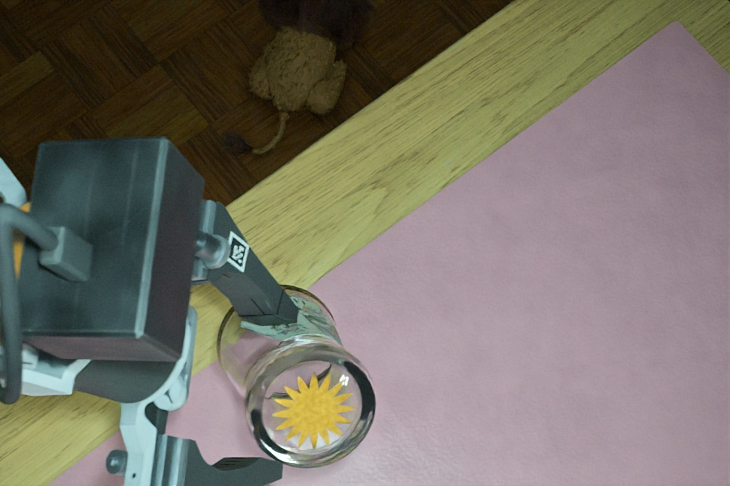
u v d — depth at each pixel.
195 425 0.742
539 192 0.784
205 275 0.459
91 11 1.684
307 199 0.785
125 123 1.634
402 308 0.762
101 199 0.293
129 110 1.640
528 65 0.812
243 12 1.682
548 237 0.775
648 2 0.825
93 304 0.285
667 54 0.813
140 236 0.287
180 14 1.682
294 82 1.562
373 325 0.759
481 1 1.685
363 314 0.761
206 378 0.750
